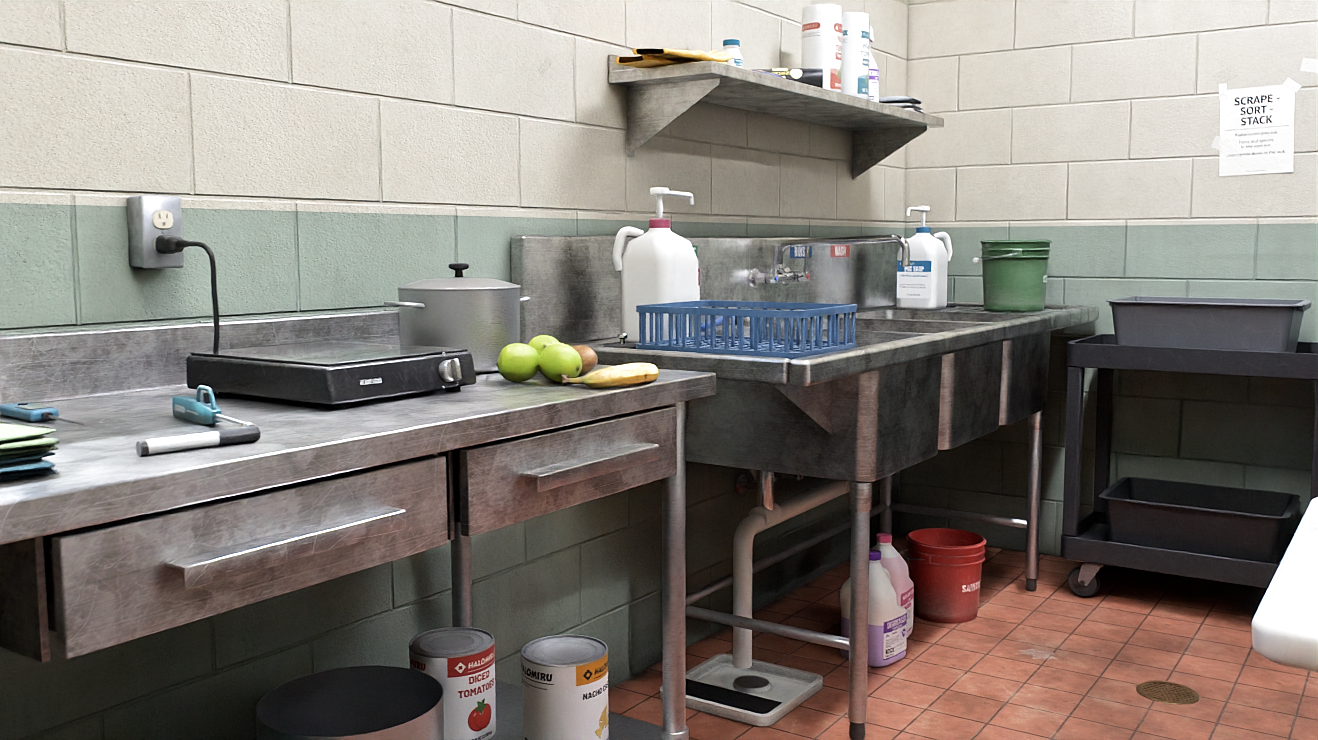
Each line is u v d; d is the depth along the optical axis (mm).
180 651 1917
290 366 1627
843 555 4106
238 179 1960
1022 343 3425
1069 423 3642
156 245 1786
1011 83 4135
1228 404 3829
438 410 1591
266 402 1677
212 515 1216
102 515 1110
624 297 2655
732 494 3422
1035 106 4095
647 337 2626
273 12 2000
